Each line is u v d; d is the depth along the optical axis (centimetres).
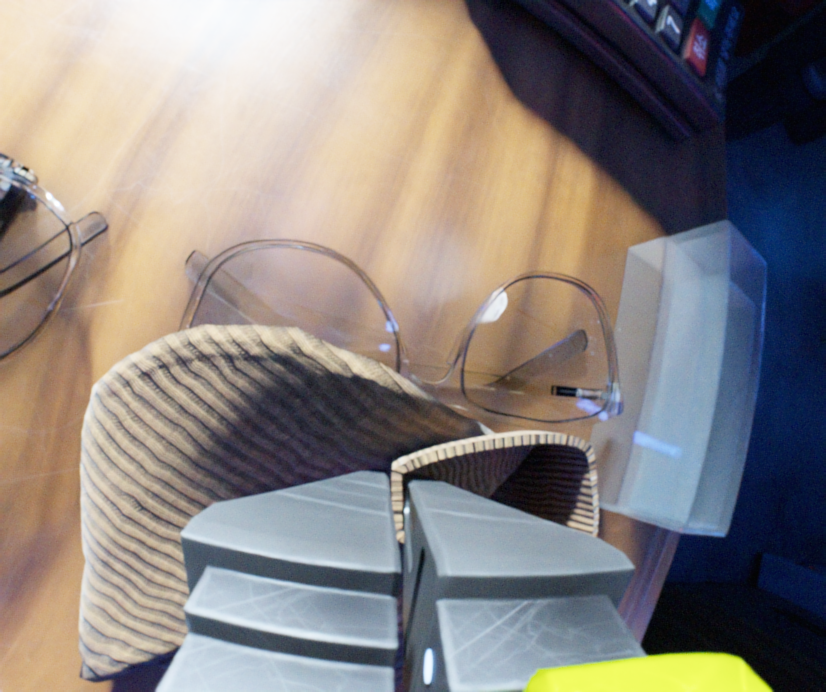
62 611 9.0
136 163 10.5
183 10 10.9
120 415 8.5
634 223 17.1
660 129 18.7
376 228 13.0
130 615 8.3
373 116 13.1
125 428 8.5
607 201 16.5
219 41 11.4
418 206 13.5
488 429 13.4
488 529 6.1
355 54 13.0
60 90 9.6
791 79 144.4
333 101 12.7
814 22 138.4
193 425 9.0
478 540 5.5
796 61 140.6
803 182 220.3
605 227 16.4
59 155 9.6
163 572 8.8
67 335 9.6
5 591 8.6
